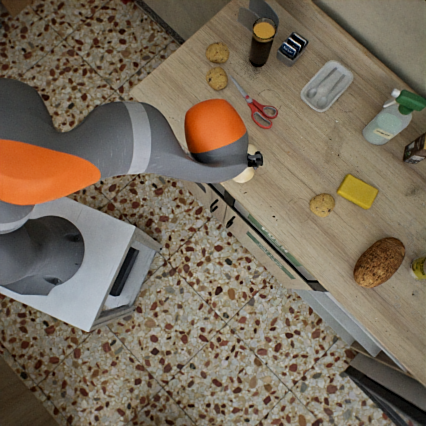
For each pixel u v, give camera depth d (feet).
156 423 6.291
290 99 3.917
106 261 4.270
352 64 3.894
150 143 2.281
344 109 3.892
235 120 2.545
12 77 7.268
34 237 3.495
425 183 3.763
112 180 6.931
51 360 6.468
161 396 6.354
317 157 3.819
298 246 3.687
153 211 6.833
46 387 6.403
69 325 6.552
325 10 3.837
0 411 5.441
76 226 4.336
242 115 3.898
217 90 3.944
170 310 6.565
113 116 2.195
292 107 3.903
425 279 3.416
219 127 2.499
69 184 2.071
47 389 6.398
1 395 5.720
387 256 3.370
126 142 2.204
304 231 3.708
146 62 7.275
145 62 7.275
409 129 3.849
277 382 6.361
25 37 7.392
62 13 7.459
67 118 7.126
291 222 3.723
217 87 3.891
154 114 2.311
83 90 7.207
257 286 6.605
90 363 6.451
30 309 6.602
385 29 3.452
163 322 6.536
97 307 4.195
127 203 6.862
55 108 7.160
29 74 7.273
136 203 6.860
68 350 6.489
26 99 2.014
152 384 6.385
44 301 4.213
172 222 6.797
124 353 6.468
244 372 6.392
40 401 6.370
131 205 6.856
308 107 3.901
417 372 3.495
